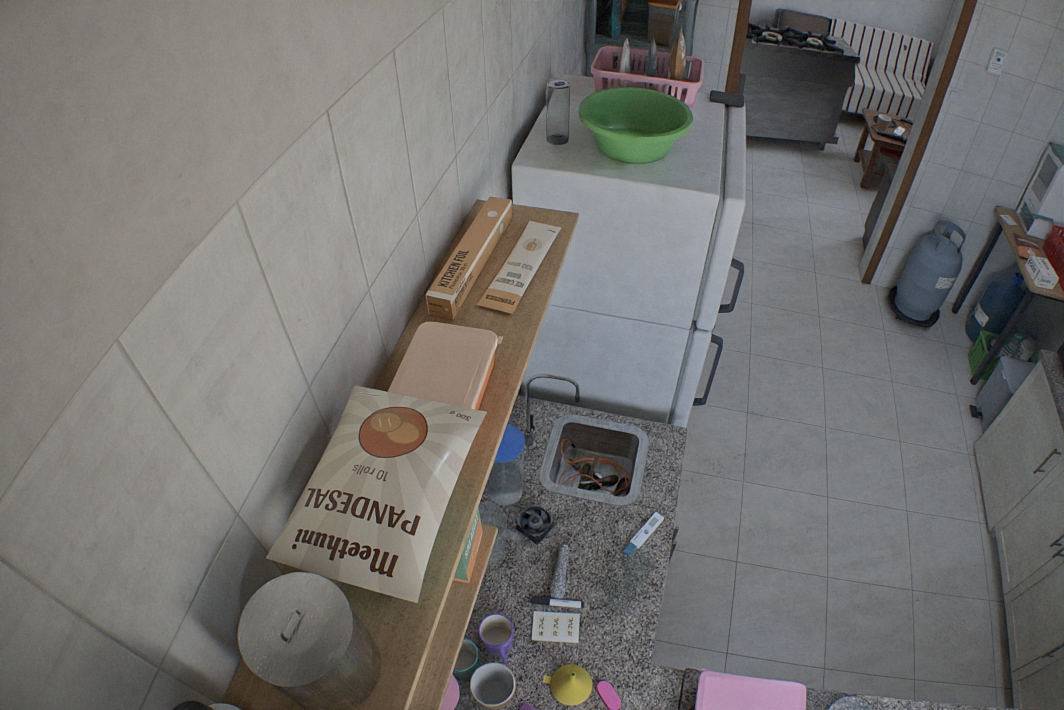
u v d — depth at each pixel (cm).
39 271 38.9
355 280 91.1
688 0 202.2
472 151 130.0
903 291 335.6
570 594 160.8
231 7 51.8
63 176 39.2
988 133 276.1
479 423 86.3
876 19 487.4
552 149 155.0
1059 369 225.4
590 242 161.8
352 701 69.2
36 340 39.8
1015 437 248.3
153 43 44.1
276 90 62.5
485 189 144.3
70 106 38.0
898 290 340.8
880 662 223.7
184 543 61.5
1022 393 248.0
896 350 332.7
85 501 46.9
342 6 70.1
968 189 302.8
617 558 167.2
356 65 77.3
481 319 114.5
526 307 116.4
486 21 120.5
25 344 38.8
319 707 67.0
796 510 270.4
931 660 222.0
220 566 68.7
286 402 78.4
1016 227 288.2
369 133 85.4
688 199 145.0
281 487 80.5
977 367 315.1
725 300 357.5
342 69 74.3
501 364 107.5
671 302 169.9
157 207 50.0
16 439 39.1
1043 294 256.5
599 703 142.4
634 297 171.9
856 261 382.8
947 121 279.8
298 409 81.7
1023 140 271.2
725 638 234.5
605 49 171.7
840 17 497.2
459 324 113.7
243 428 69.9
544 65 174.5
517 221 133.5
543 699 143.2
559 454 198.2
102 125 41.5
